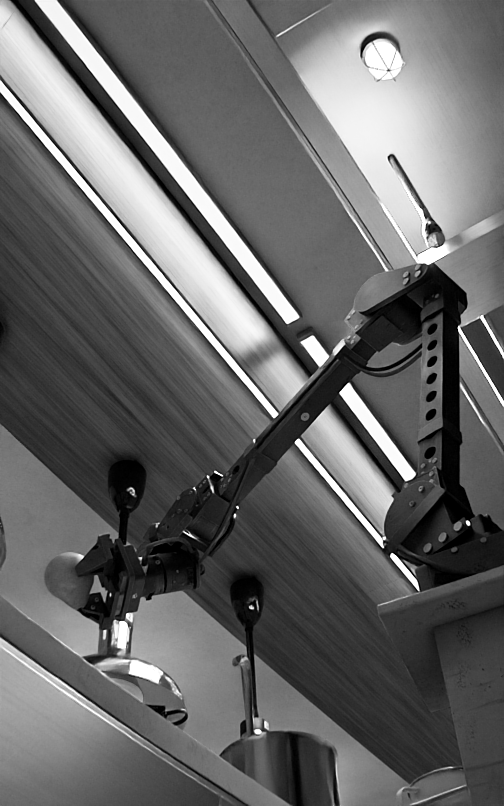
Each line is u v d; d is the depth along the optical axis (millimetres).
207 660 3510
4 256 1931
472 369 2024
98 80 2069
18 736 685
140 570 1244
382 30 2025
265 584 2633
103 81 2070
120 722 851
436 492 908
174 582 1280
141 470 2275
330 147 1683
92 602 1274
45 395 2169
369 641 2835
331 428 2584
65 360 2110
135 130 2184
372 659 2897
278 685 3643
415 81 2106
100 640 1877
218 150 2230
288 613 2723
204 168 2258
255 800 990
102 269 1967
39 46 1946
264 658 2860
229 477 1300
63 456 2291
